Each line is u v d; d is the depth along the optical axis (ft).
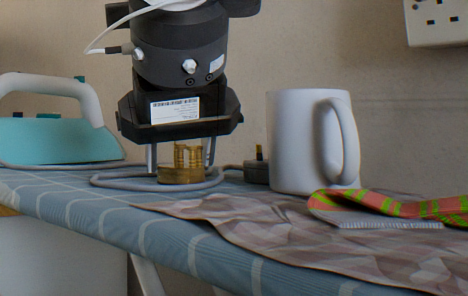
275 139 1.578
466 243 0.963
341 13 2.171
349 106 1.552
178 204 1.333
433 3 1.729
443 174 1.757
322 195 1.240
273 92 1.616
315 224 1.118
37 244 2.882
